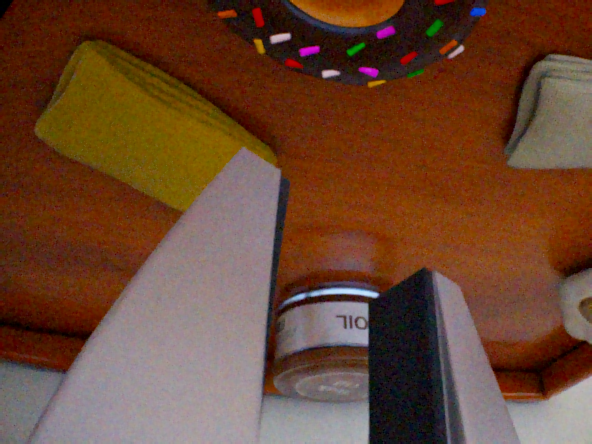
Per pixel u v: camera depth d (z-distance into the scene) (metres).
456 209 0.310
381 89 0.227
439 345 0.070
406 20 0.154
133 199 0.277
